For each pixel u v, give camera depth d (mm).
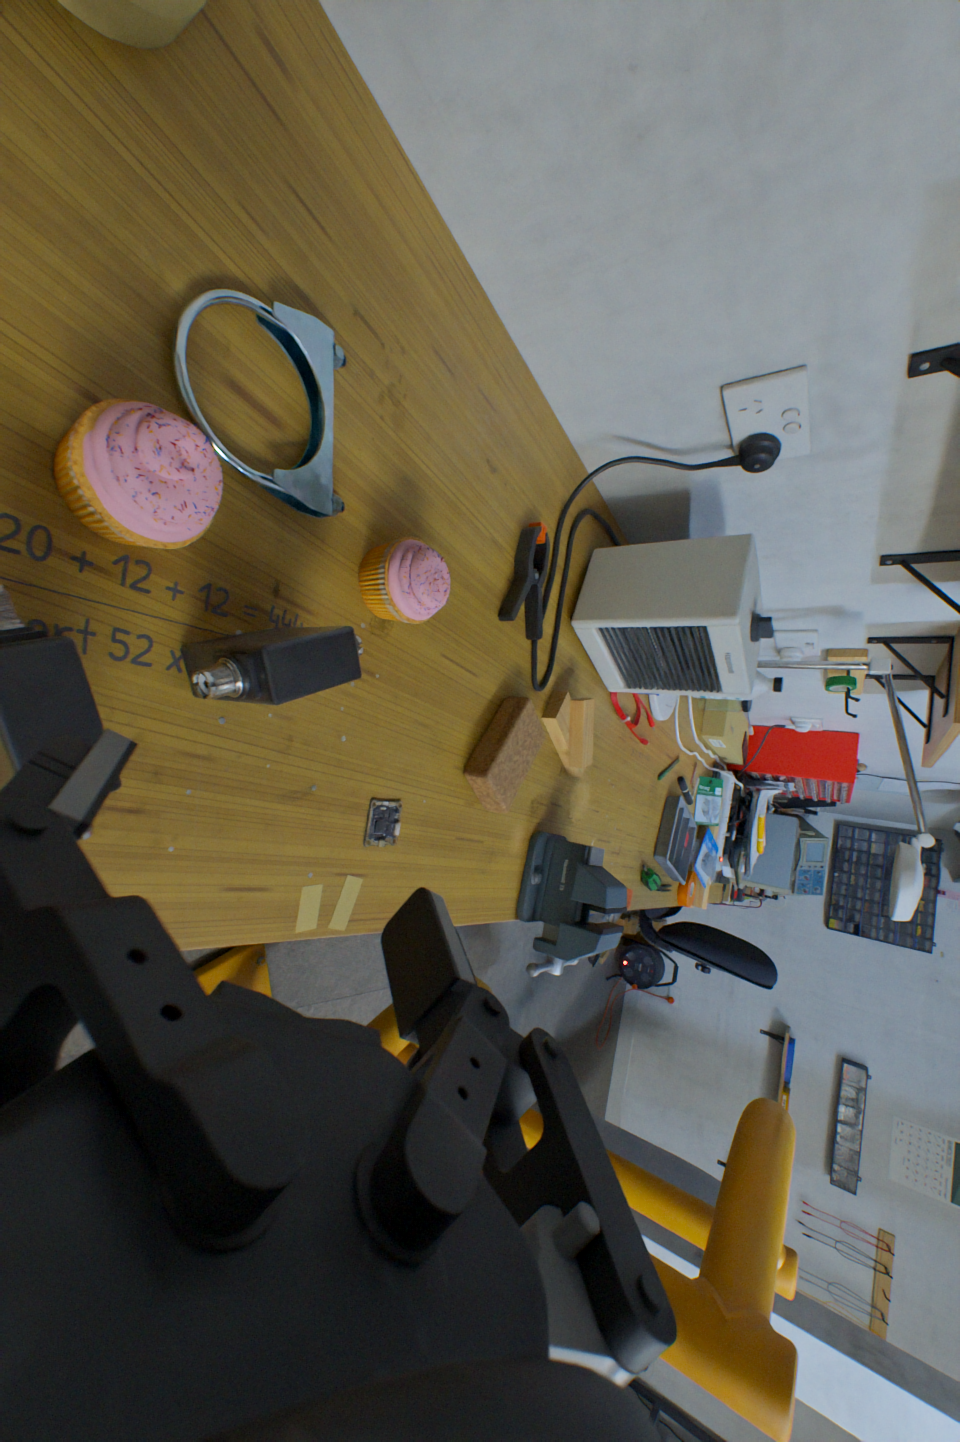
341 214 359
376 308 390
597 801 837
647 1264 96
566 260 453
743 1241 676
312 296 347
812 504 680
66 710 195
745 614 609
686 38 317
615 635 671
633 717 940
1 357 228
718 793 1446
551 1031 2670
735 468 646
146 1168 58
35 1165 52
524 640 608
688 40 318
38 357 238
